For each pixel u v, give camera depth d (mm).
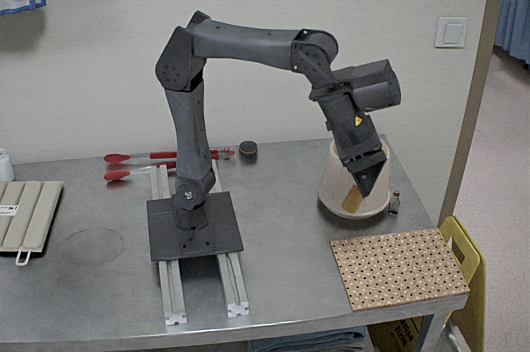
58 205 1375
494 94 3527
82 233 1299
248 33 943
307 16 1398
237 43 929
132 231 1307
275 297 1158
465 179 2831
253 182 1449
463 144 1710
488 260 2383
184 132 1077
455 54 1517
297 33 920
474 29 1475
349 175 1270
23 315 1102
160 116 1512
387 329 1956
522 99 3489
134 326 1094
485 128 3207
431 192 1813
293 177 1465
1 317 1094
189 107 1040
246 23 1389
